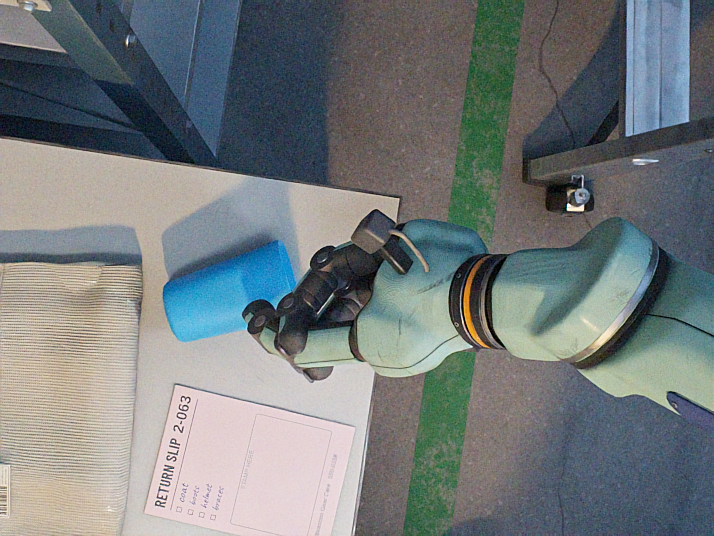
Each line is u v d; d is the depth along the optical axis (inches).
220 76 67.71
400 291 29.03
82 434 35.52
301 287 31.90
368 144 73.33
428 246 29.63
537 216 73.43
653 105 62.34
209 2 67.94
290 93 73.35
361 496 72.07
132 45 37.44
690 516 72.67
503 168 73.53
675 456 72.86
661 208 73.72
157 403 36.91
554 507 72.42
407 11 73.90
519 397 72.74
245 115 73.18
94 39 33.53
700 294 23.50
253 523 36.71
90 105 52.37
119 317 35.46
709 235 73.73
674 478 72.78
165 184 37.32
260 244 37.31
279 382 37.08
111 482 35.29
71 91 52.38
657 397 24.12
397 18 73.85
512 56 73.94
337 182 73.13
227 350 37.08
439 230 30.28
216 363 37.05
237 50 73.40
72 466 35.20
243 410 36.90
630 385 25.12
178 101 49.83
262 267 34.89
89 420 35.54
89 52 35.40
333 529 36.87
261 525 36.71
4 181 37.15
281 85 73.36
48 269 36.12
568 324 24.98
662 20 62.63
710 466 72.89
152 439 36.85
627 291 24.71
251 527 36.70
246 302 34.91
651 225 73.64
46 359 35.64
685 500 72.72
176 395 36.86
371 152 73.31
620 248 24.90
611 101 74.01
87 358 35.34
